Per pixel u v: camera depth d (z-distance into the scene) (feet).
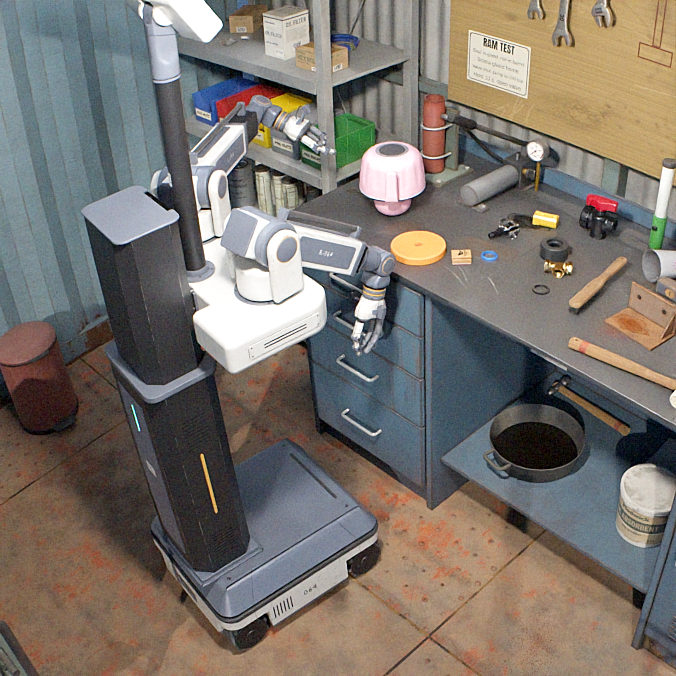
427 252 7.705
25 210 9.414
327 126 8.458
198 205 6.426
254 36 9.261
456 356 8.513
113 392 10.851
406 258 7.645
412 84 9.032
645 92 7.345
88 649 8.337
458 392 8.895
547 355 6.956
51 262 10.141
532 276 7.650
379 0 8.929
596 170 8.620
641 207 8.224
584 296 7.275
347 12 9.400
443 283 7.517
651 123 7.511
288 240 5.817
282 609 8.398
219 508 7.487
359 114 10.331
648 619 8.279
